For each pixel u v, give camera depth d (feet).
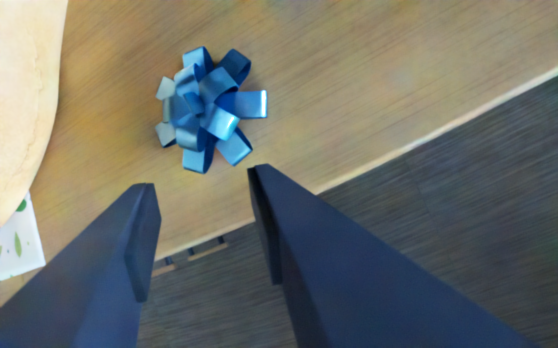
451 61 0.494
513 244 2.566
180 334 3.949
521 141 2.617
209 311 3.811
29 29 0.733
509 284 2.545
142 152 0.746
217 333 3.738
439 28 0.506
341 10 0.581
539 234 2.485
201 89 0.618
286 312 3.418
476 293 2.653
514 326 2.490
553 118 2.516
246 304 3.624
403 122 0.521
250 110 0.604
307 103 0.596
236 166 0.645
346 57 0.571
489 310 2.589
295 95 0.607
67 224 0.832
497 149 2.702
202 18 0.709
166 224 0.702
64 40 0.899
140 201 0.286
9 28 0.704
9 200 0.762
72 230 0.823
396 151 0.523
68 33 0.894
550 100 2.536
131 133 0.764
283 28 0.628
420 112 0.510
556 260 2.410
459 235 2.776
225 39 0.680
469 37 0.484
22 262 0.903
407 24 0.529
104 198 0.784
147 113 0.749
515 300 2.510
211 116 0.598
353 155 0.552
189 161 0.651
